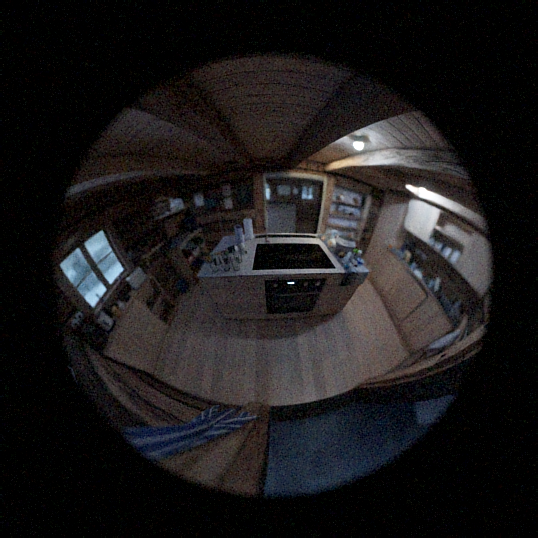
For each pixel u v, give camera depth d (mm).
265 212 2141
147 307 991
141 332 802
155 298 1221
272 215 3585
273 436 468
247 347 1299
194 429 135
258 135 654
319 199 2072
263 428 298
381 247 2107
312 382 938
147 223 1082
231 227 2337
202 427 171
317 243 1416
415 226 942
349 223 2374
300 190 4597
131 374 356
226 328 1488
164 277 1579
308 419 601
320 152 999
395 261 1361
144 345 785
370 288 1972
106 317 379
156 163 458
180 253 1637
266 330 1486
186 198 1764
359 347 1161
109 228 453
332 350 1207
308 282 1067
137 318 792
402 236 1422
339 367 1021
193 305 1753
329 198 1913
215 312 1680
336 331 1404
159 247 1345
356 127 189
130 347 567
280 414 676
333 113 179
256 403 755
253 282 1047
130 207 693
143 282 977
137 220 878
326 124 275
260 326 1531
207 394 784
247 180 1711
